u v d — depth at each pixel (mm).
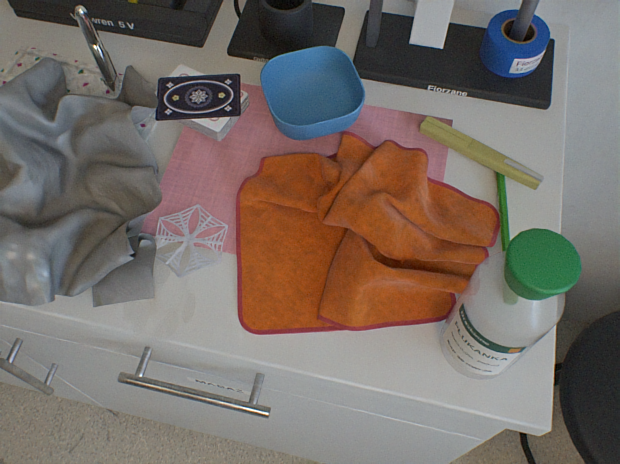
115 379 927
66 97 610
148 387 655
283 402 775
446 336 512
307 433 948
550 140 650
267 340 549
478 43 700
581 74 797
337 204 560
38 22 745
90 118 632
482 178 629
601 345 970
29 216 576
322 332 552
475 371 504
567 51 711
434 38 614
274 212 599
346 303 543
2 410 1381
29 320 704
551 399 521
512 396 523
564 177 993
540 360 537
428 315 556
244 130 657
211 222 603
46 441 1348
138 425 1361
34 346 843
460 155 643
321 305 554
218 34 731
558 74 694
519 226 601
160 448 1337
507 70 666
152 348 678
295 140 650
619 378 942
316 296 567
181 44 721
